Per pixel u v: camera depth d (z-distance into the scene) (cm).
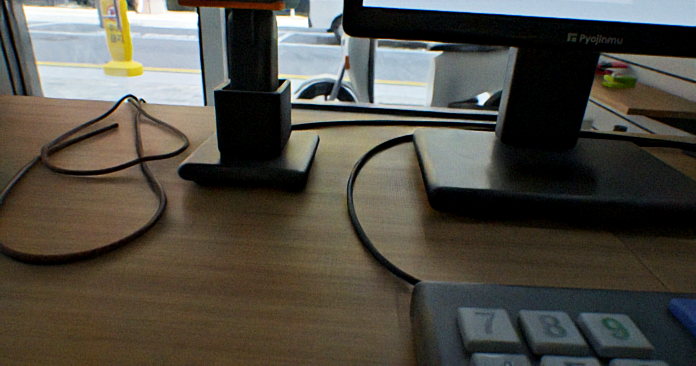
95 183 34.4
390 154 43.6
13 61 233.2
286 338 20.4
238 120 34.8
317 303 22.8
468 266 26.5
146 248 26.5
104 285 23.2
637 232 31.4
